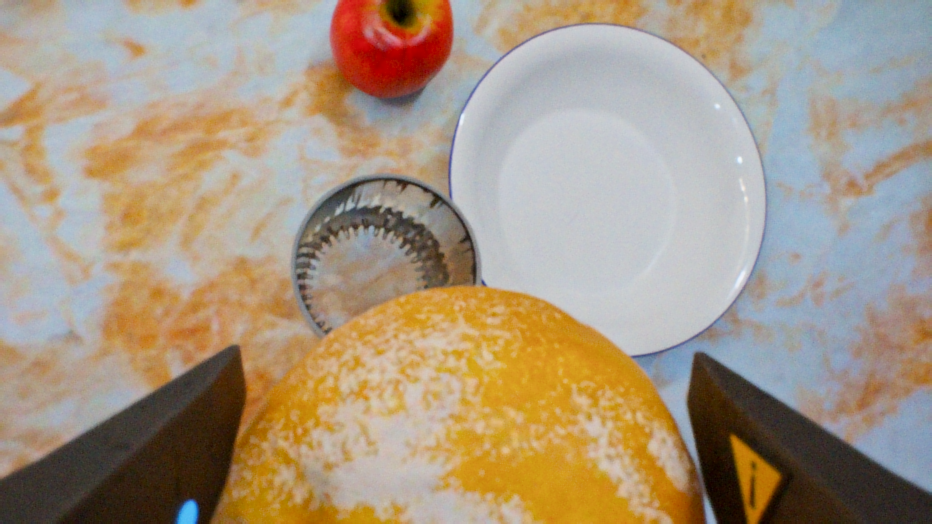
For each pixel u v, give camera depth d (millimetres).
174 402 104
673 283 446
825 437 97
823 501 86
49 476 86
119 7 412
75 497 82
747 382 112
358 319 136
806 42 509
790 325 480
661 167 470
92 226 395
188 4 420
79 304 390
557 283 445
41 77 399
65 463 89
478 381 107
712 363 119
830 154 503
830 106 507
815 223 494
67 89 401
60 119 398
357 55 387
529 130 453
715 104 442
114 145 403
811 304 485
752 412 103
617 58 438
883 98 517
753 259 432
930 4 536
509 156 448
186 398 105
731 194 445
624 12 481
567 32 424
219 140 415
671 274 452
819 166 499
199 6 422
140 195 403
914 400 494
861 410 484
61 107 399
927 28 533
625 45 434
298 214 420
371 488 103
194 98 415
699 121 450
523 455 104
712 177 454
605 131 464
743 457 104
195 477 108
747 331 473
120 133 404
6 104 393
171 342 397
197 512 109
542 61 423
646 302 441
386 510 103
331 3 439
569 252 449
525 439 104
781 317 480
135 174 403
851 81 513
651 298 443
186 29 419
